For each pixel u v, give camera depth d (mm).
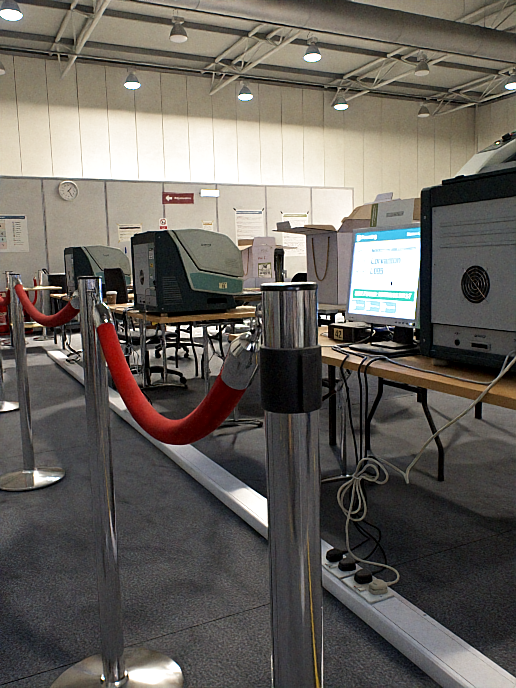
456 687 1436
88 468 3160
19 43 21993
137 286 3874
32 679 1547
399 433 3632
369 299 2031
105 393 1372
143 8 19306
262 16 15558
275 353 543
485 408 4170
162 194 10896
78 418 4215
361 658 1592
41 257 10108
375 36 17159
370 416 3281
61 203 10164
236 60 24003
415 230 1843
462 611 1790
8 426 4053
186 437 814
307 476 559
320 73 26236
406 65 25756
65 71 22154
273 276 5960
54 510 2624
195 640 1689
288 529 563
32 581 2033
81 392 5091
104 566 1408
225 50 23321
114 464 3212
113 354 1181
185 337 8736
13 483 2892
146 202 10792
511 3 19726
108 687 1439
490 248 1463
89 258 5781
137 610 1844
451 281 1586
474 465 3039
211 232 3585
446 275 1600
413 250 1847
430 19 17591
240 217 11608
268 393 553
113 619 1428
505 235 1421
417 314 1815
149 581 2011
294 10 15679
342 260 3542
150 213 10843
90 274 5805
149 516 2533
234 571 2061
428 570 2031
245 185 11594
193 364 6355
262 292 553
